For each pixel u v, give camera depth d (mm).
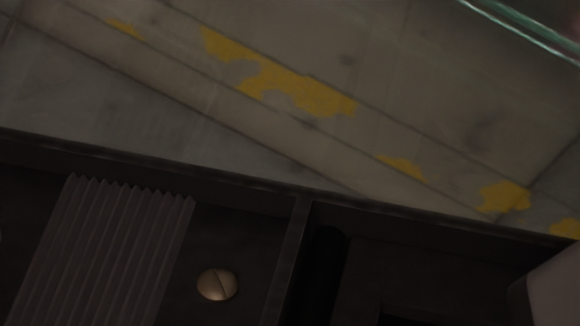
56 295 121
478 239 125
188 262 125
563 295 104
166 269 124
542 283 106
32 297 121
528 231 125
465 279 125
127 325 120
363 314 123
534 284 107
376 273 125
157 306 122
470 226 125
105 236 125
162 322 121
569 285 104
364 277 125
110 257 124
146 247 125
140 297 121
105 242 125
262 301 123
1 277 123
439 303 124
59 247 125
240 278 124
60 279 123
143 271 124
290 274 121
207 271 124
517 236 125
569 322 102
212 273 124
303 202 126
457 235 125
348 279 125
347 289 124
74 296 122
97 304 121
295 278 125
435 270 126
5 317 120
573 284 104
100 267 124
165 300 122
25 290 121
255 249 126
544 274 107
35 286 122
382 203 126
